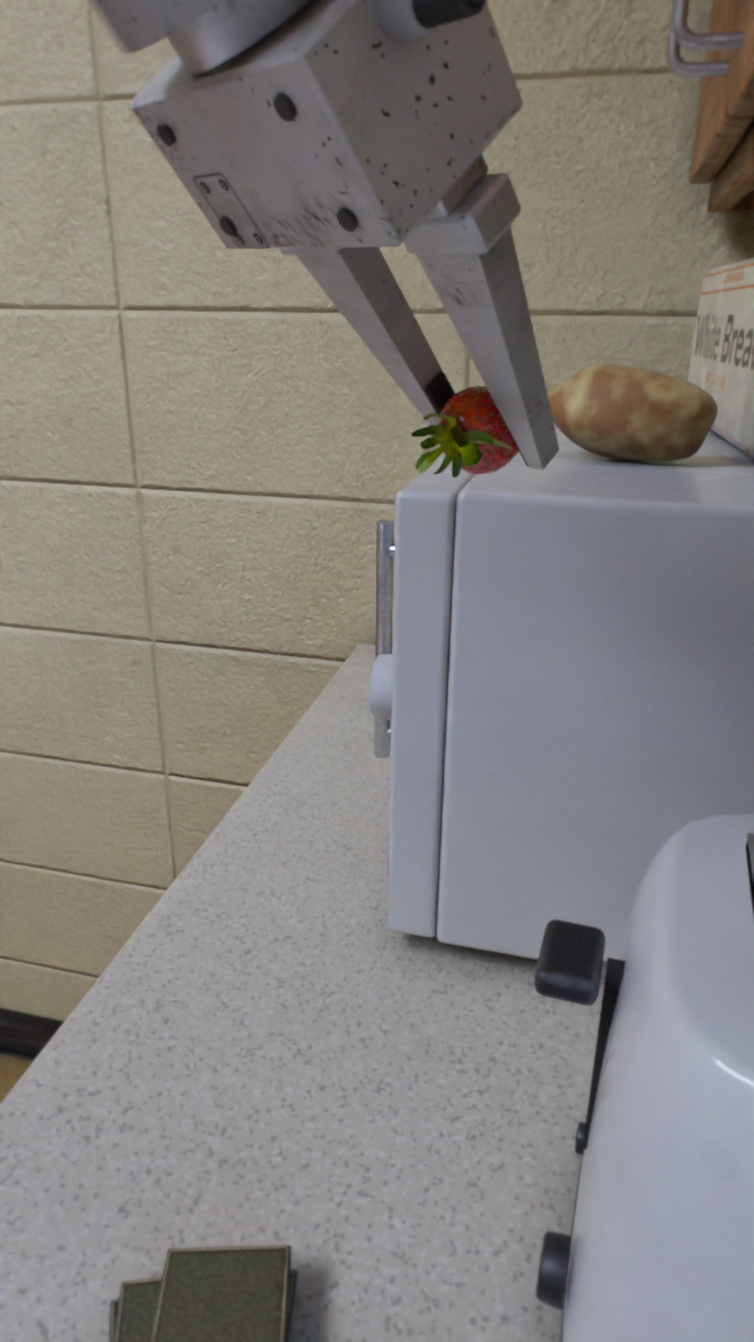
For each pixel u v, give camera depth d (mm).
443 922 517
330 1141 413
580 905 489
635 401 476
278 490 1014
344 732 818
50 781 1274
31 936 1412
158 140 250
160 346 984
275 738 1148
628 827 463
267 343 953
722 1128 222
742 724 426
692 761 440
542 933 502
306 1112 428
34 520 1112
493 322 254
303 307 929
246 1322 318
